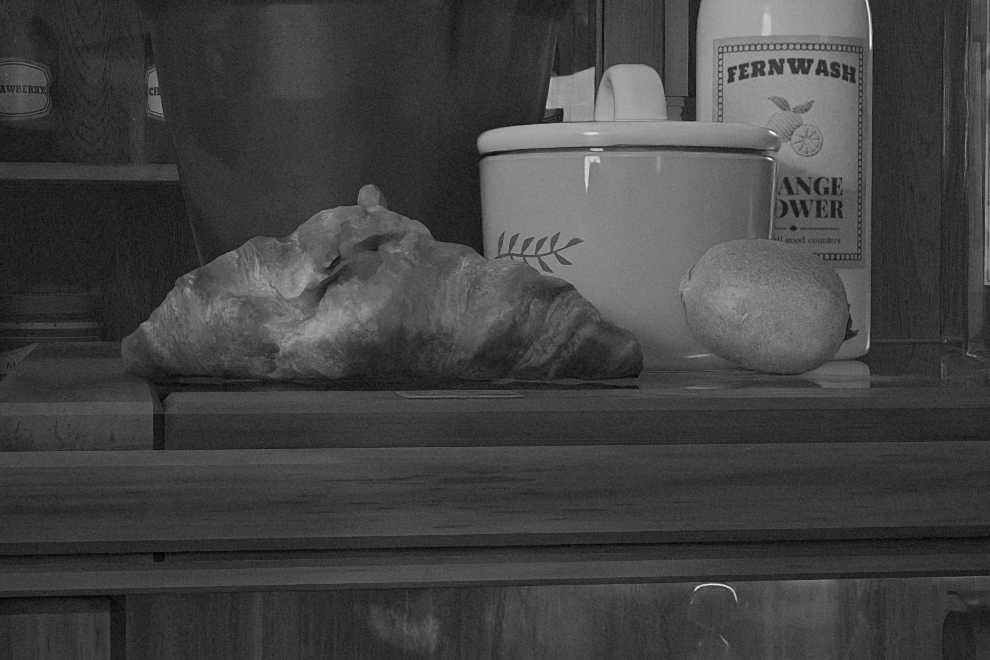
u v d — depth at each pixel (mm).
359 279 659
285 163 831
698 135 735
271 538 560
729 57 842
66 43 2198
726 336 705
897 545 597
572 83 2284
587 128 734
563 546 581
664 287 736
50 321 2047
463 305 661
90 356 856
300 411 568
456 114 835
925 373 1053
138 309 2218
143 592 560
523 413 578
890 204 2461
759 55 835
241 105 832
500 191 760
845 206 840
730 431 588
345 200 831
